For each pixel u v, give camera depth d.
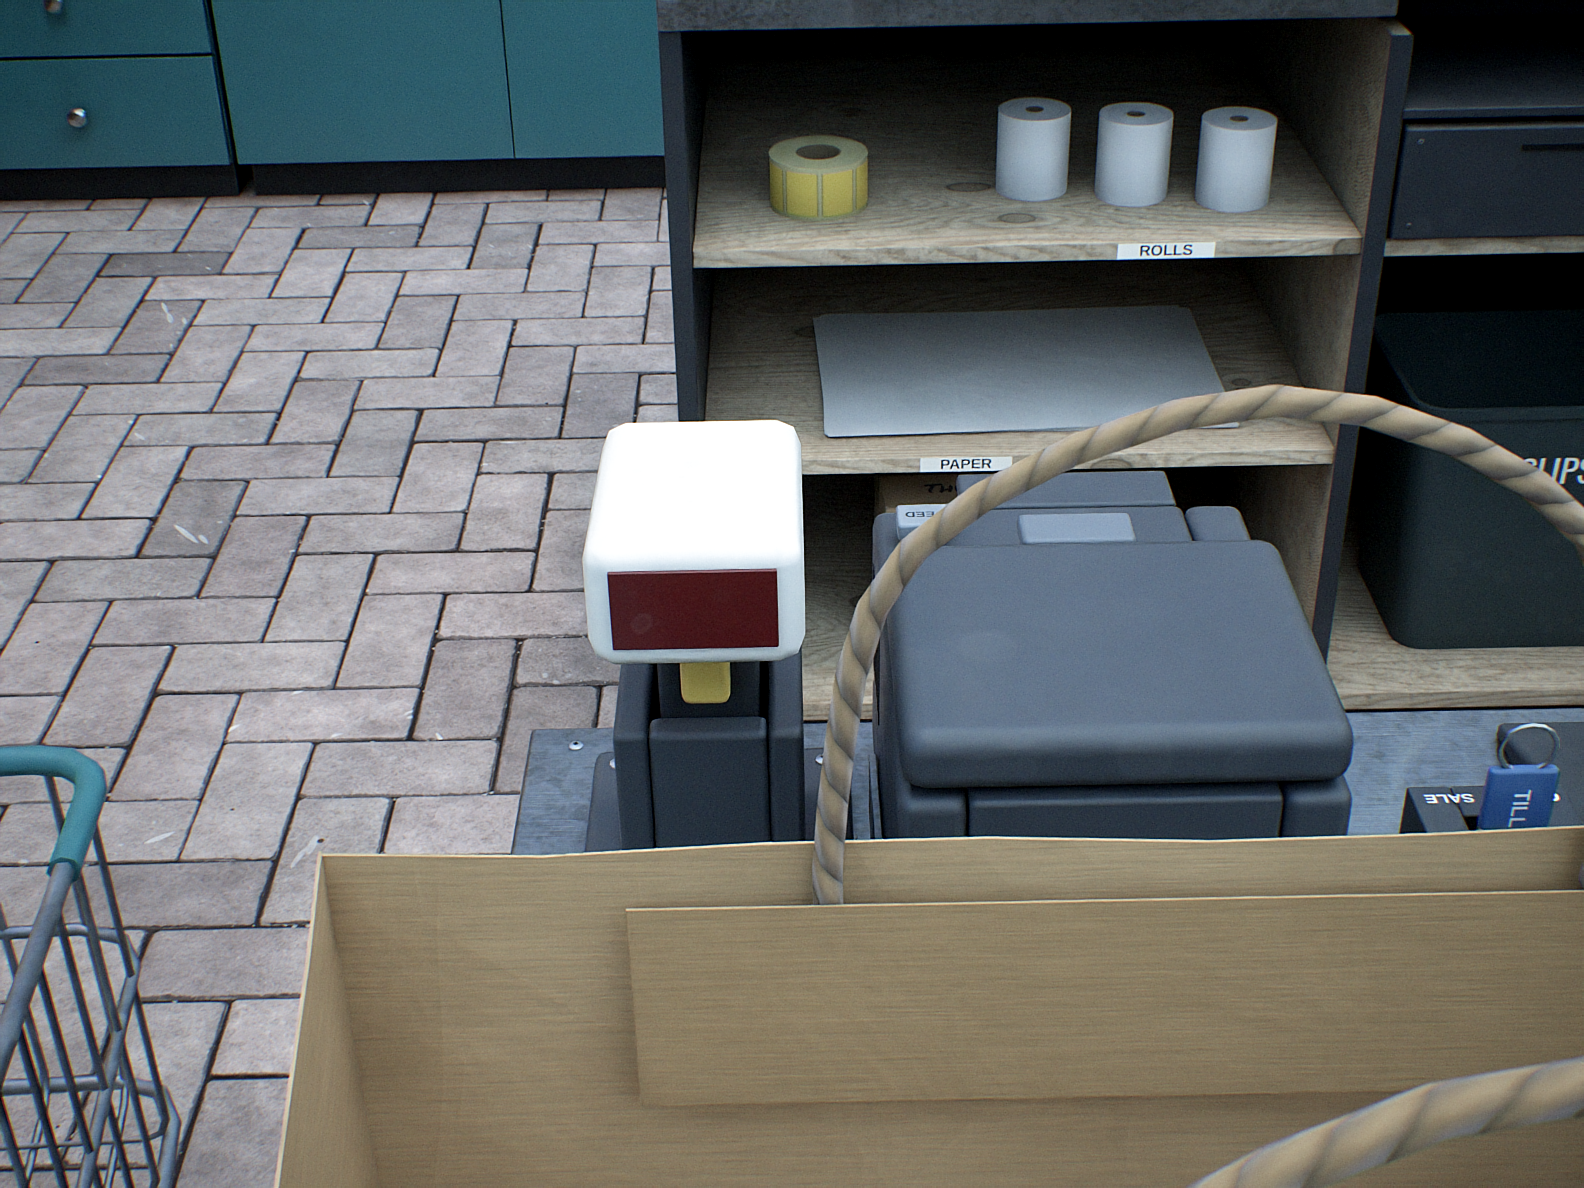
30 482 2.868
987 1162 0.336
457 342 3.237
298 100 3.648
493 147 3.696
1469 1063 0.316
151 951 2.028
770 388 2.163
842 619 2.313
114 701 2.402
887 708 0.686
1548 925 0.301
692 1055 0.313
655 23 3.582
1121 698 0.633
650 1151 0.334
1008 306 2.332
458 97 3.648
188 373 3.160
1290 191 2.014
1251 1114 0.331
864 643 0.275
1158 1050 0.314
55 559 2.690
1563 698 2.178
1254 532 2.389
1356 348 1.962
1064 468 0.259
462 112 3.662
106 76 3.623
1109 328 2.263
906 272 2.421
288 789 2.249
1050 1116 0.331
